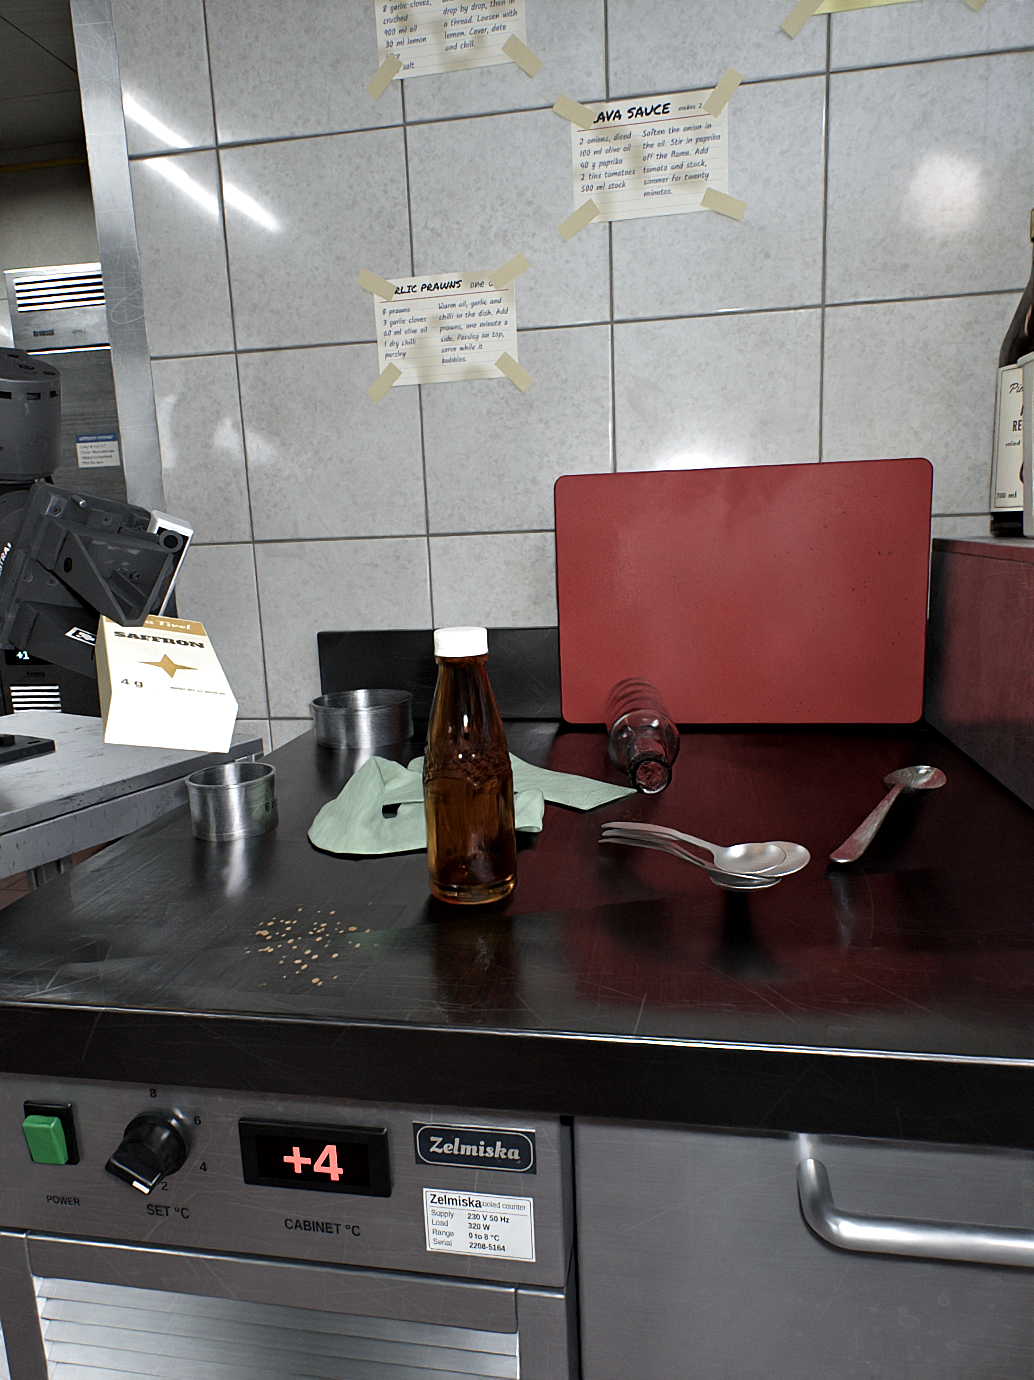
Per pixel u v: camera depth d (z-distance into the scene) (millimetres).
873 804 655
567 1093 384
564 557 900
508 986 419
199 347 986
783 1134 420
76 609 532
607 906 501
